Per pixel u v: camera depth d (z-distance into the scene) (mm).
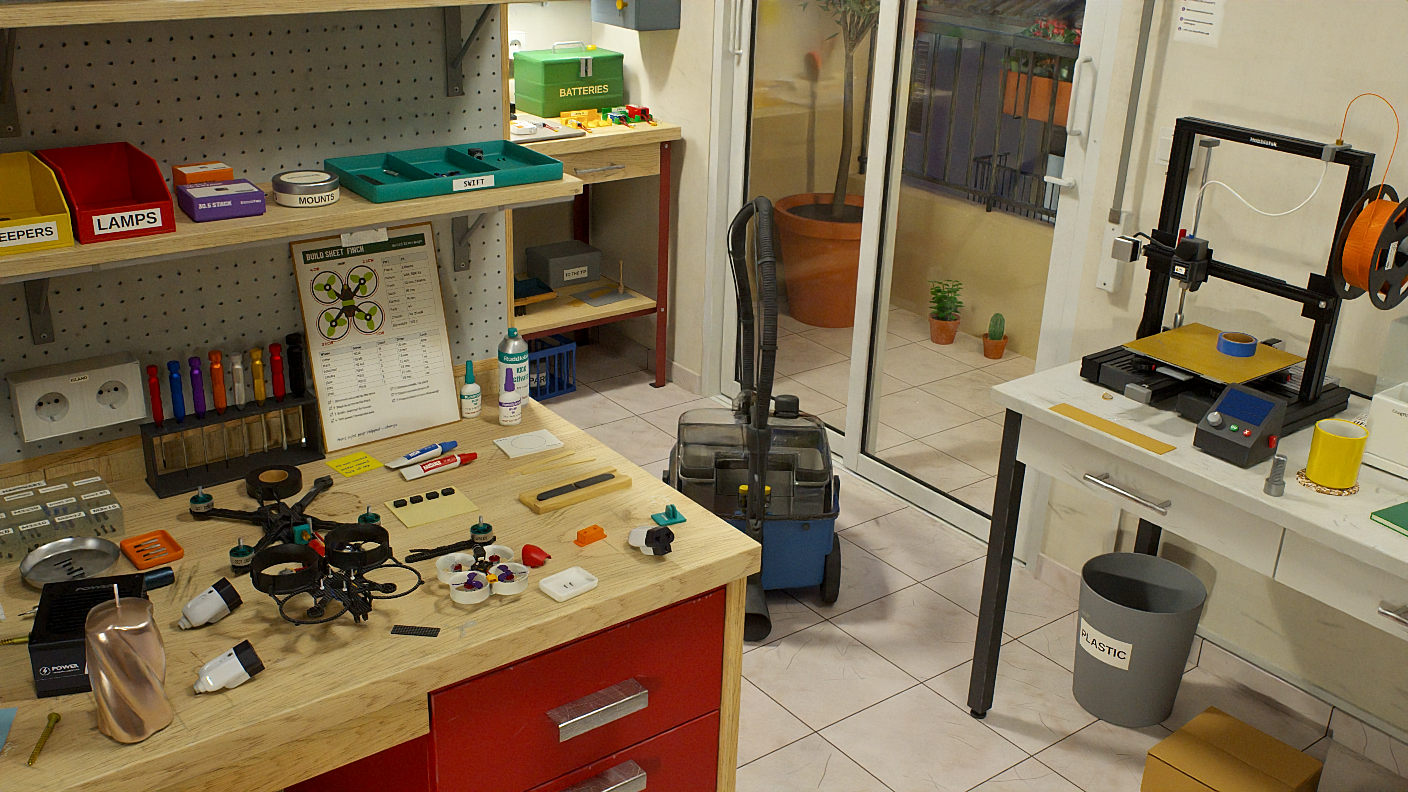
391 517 1742
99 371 1706
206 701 1368
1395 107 2433
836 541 3167
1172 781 2556
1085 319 3087
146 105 1678
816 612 3186
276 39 1748
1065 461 2475
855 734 2757
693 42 4031
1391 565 1989
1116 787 2628
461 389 2026
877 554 3453
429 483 1835
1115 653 2744
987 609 2719
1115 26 2866
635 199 4456
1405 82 2410
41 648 1342
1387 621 2038
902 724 2793
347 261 1897
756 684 2908
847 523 3604
